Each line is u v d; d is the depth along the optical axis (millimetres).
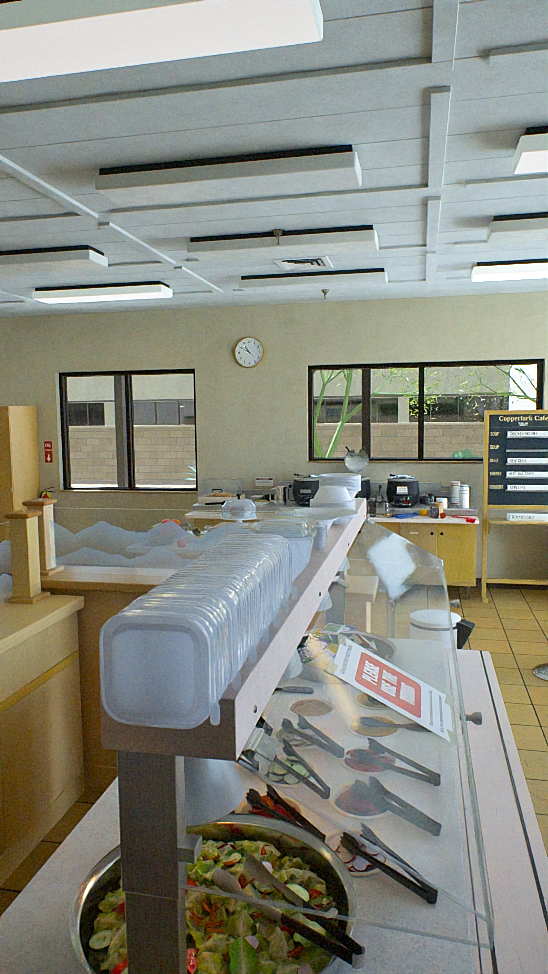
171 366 7674
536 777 3454
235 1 1789
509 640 5525
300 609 1280
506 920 1300
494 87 2498
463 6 1996
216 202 3783
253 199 3738
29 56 2047
